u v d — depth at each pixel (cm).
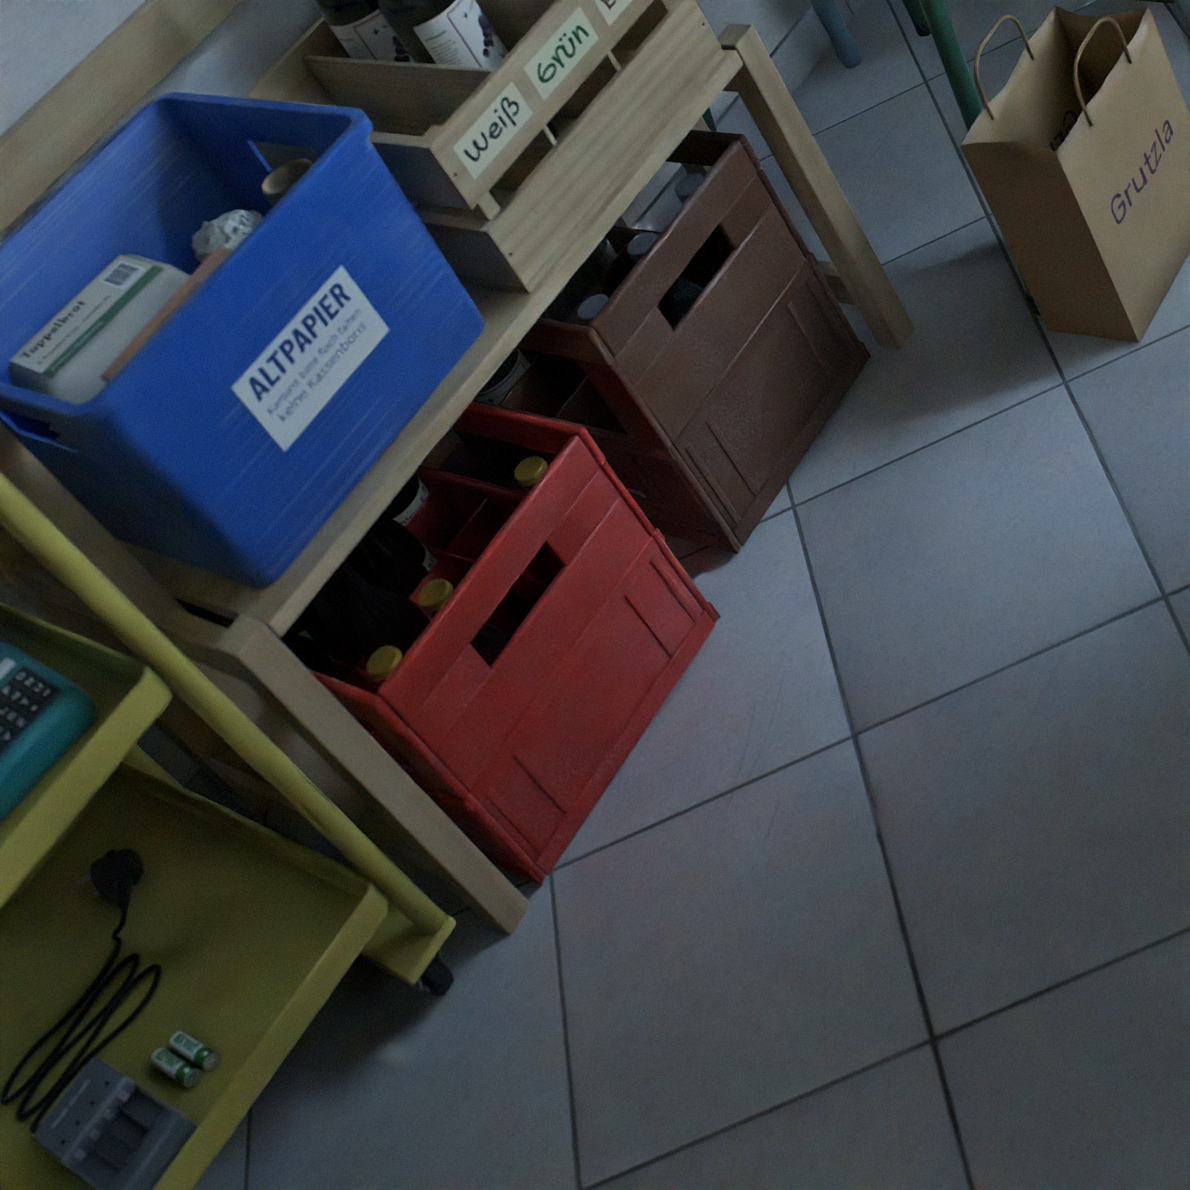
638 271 178.8
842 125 242.6
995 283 209.2
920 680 173.8
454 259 169.4
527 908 172.1
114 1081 151.5
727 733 178.1
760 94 186.1
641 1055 157.0
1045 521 181.7
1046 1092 141.6
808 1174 144.2
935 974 152.0
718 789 173.8
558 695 172.4
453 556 190.7
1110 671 166.5
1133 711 162.6
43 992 165.6
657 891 168.3
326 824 151.8
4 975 168.9
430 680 160.5
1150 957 146.0
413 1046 166.5
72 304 159.5
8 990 167.4
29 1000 165.6
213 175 173.5
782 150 191.2
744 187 189.0
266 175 168.5
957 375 201.0
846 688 176.5
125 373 137.4
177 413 141.9
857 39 255.9
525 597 188.3
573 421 199.0
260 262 146.0
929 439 195.8
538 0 171.4
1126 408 188.2
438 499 199.9
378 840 173.7
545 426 174.0
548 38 165.2
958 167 226.9
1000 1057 144.9
